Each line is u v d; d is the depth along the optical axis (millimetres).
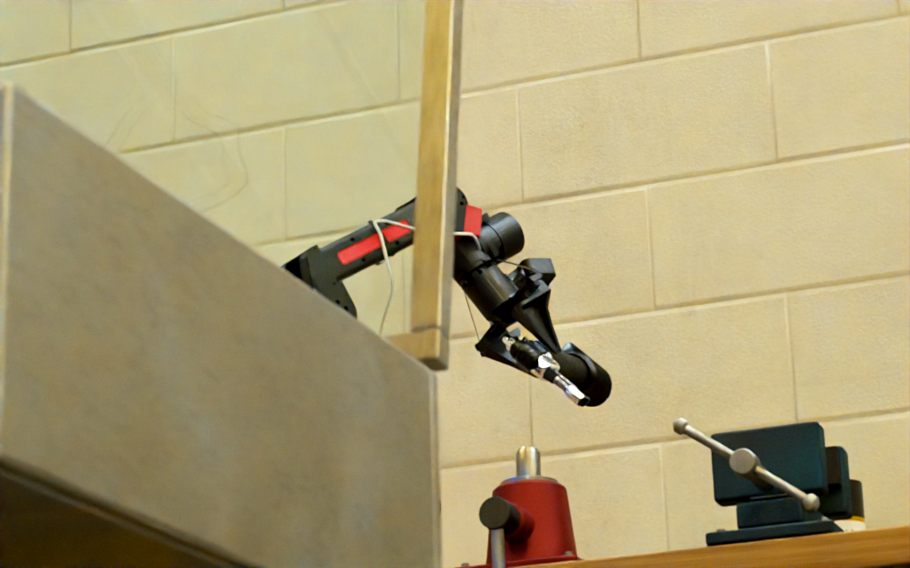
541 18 3887
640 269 3700
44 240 1021
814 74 3686
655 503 3584
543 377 3167
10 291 989
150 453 1084
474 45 3918
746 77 3726
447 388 3761
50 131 1039
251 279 1210
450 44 1545
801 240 3617
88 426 1034
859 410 3511
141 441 1077
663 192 3722
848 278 3574
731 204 3675
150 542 1112
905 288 3538
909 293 3533
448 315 1469
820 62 3688
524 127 3841
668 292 3672
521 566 2883
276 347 1227
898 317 3529
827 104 3664
